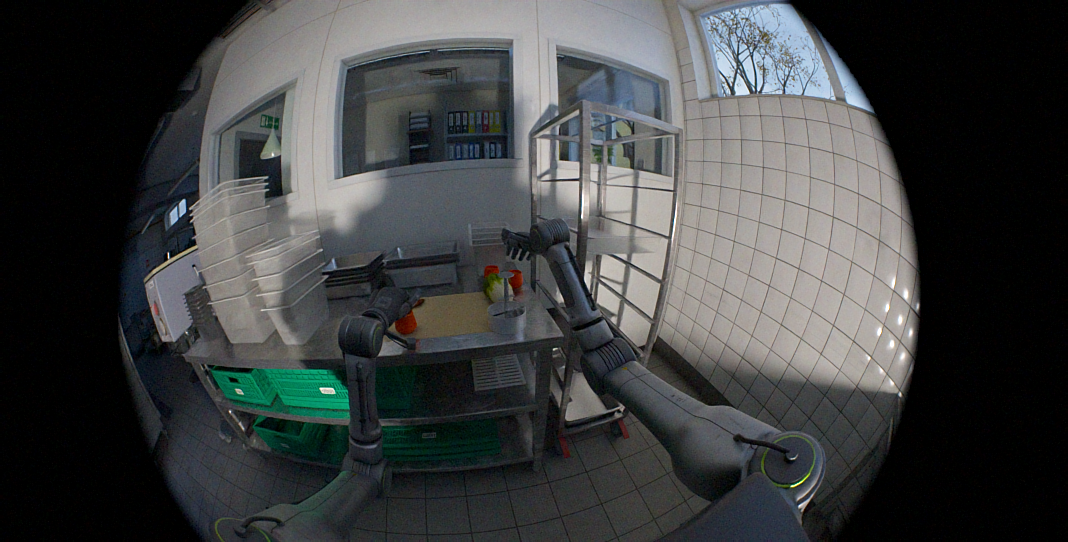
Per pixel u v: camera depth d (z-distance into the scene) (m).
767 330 0.879
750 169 0.828
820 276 0.531
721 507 0.078
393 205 1.094
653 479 0.924
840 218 0.355
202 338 0.465
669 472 0.937
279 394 0.639
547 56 0.903
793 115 0.406
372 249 1.154
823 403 0.443
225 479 0.409
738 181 0.935
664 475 0.929
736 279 1.087
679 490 0.822
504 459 0.962
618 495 0.883
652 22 0.792
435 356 0.624
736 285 1.091
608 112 0.557
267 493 0.556
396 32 0.665
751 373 0.972
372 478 0.358
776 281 0.811
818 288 0.548
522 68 0.920
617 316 1.680
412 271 0.964
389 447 0.862
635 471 0.991
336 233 1.066
